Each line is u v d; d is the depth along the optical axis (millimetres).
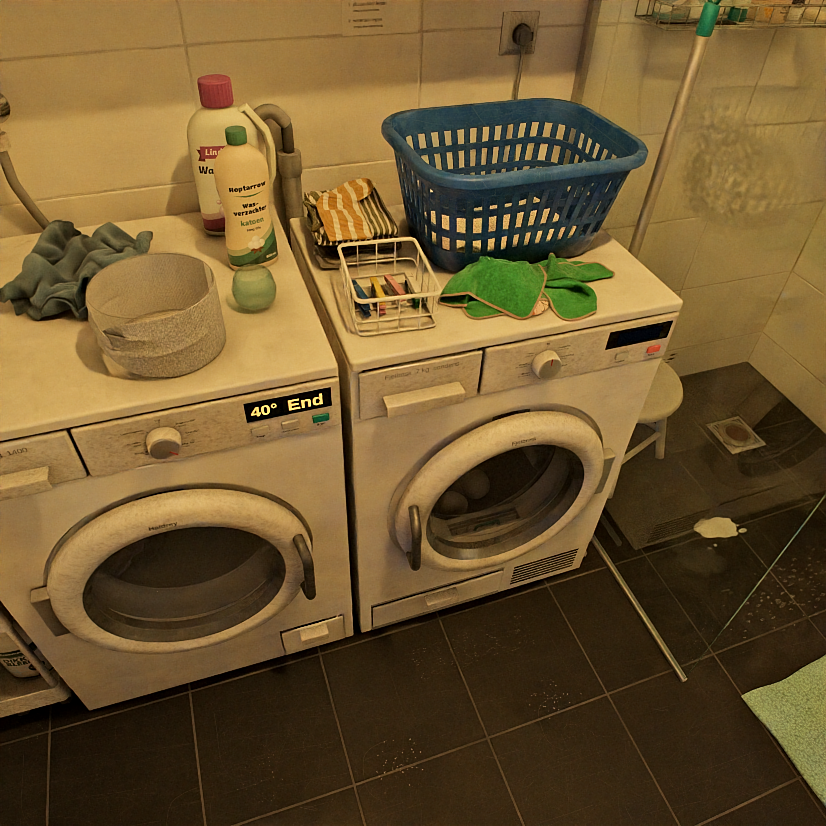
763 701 1440
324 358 955
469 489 1547
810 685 1469
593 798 1296
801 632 1578
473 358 1024
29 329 983
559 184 1032
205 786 1289
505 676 1480
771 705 1433
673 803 1292
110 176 1221
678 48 1427
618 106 1478
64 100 1110
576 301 1079
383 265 1149
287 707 1412
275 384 929
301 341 982
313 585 1150
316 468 1082
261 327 1005
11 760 1305
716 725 1409
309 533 1204
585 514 1494
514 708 1427
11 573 1012
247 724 1382
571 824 1261
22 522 948
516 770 1333
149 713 1389
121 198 1256
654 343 1148
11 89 1071
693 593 1652
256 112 1194
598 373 1159
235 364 938
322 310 1097
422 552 1279
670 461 1988
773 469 1977
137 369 888
